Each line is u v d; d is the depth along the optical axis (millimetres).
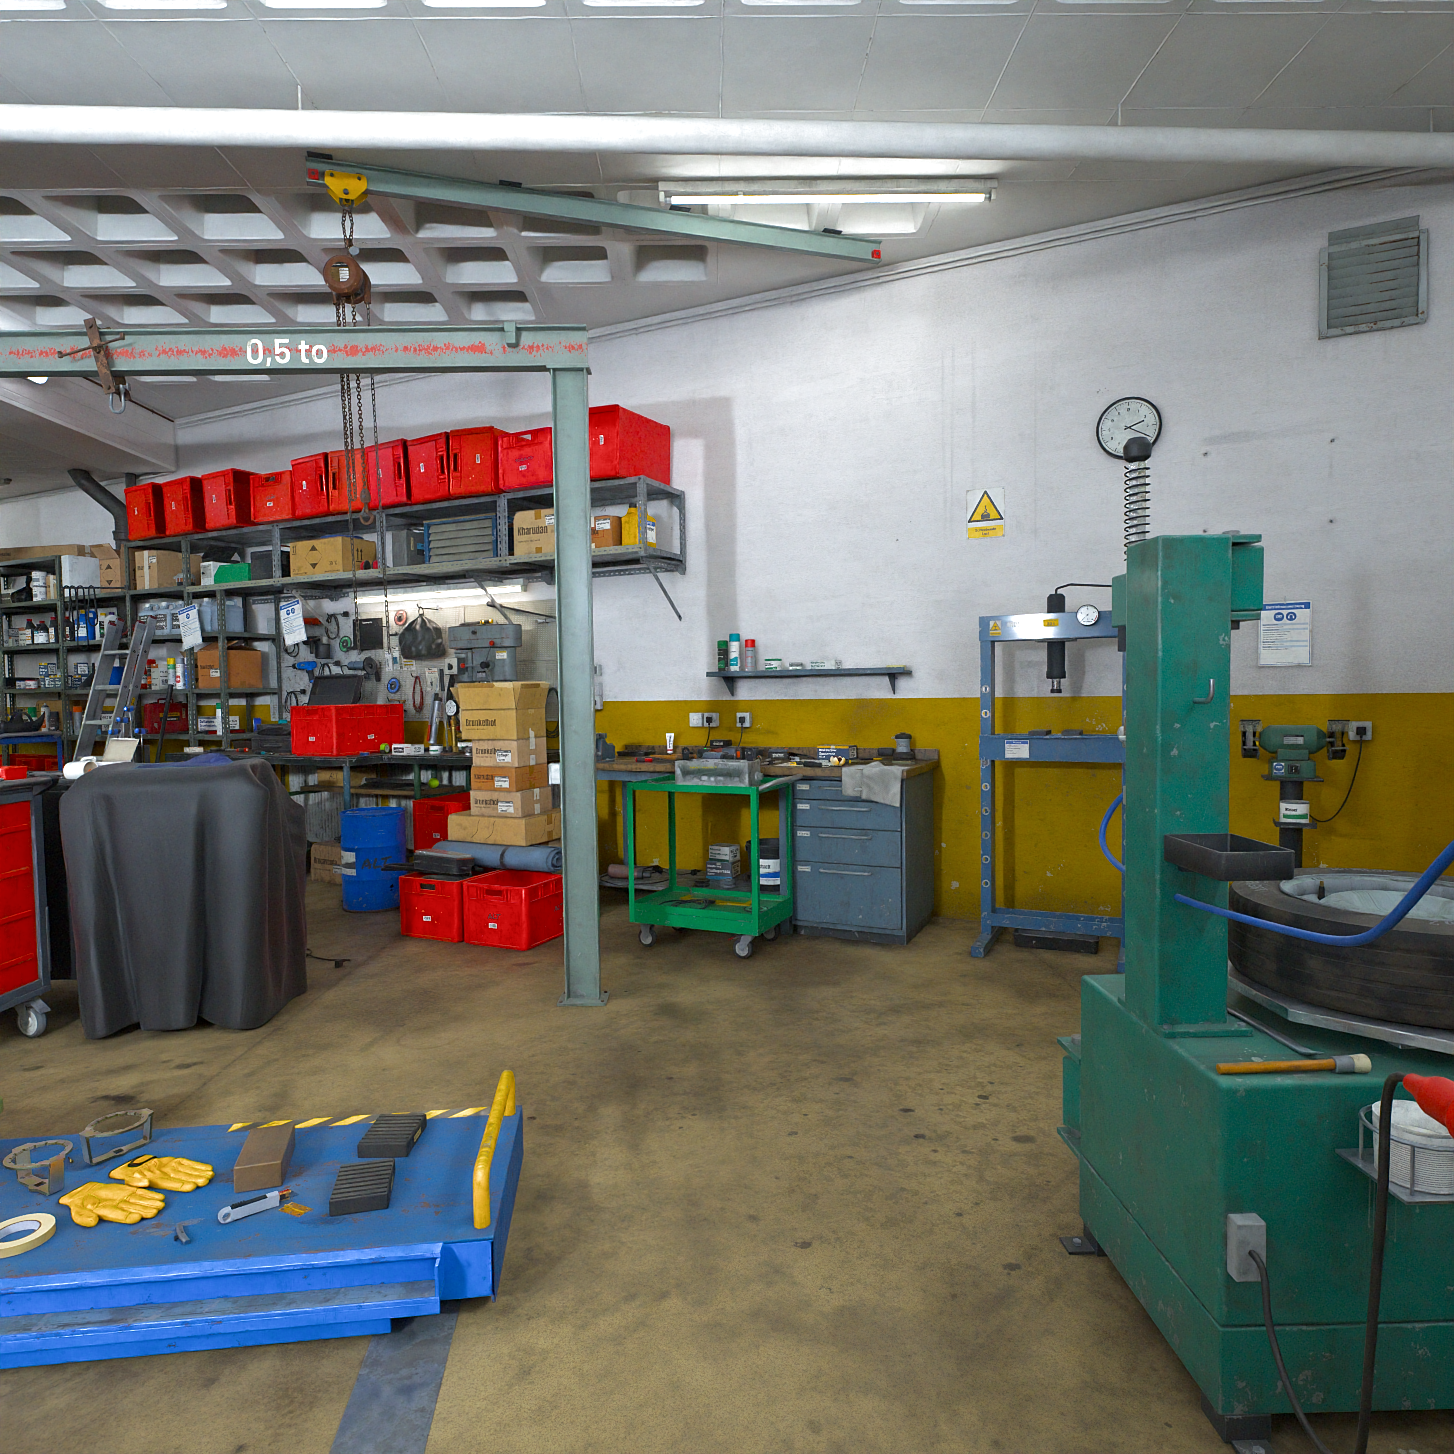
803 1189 2398
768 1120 2784
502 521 5721
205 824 3518
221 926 3527
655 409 5819
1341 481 4292
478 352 3767
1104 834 2094
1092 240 4696
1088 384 4736
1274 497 4409
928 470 5106
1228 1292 1564
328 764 5802
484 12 3183
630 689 5994
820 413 5356
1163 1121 1752
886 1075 3092
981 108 3756
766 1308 1940
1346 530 4293
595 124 3544
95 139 3487
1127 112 3797
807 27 3280
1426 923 1612
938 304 5040
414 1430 1631
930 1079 3056
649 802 5973
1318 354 4307
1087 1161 2125
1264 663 4450
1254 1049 1689
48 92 3567
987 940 4524
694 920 4507
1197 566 1738
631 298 5524
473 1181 1955
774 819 5601
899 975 4160
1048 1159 2530
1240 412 4453
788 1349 1819
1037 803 4941
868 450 5245
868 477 5252
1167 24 3293
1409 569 4197
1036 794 4941
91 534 8349
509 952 4625
